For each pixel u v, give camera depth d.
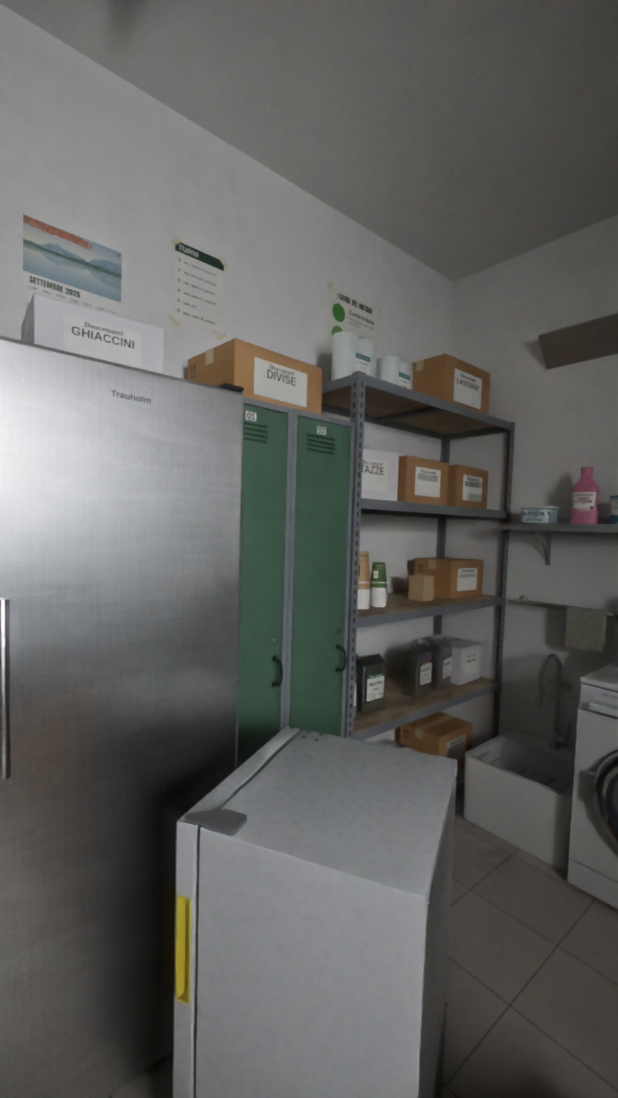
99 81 1.609
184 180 1.818
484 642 2.823
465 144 1.892
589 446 2.383
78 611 1.038
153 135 1.734
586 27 1.444
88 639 1.055
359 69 1.597
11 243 1.480
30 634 0.981
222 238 1.933
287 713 1.717
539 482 2.569
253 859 0.835
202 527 1.215
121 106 1.658
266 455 1.589
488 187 2.124
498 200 2.205
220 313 1.947
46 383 0.972
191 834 0.882
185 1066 0.910
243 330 2.021
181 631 1.196
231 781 1.037
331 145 1.917
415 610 2.179
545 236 2.461
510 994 1.483
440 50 1.526
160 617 1.158
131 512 1.098
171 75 1.638
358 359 2.073
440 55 1.542
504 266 2.696
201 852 0.875
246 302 2.022
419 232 2.459
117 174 1.664
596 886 1.868
